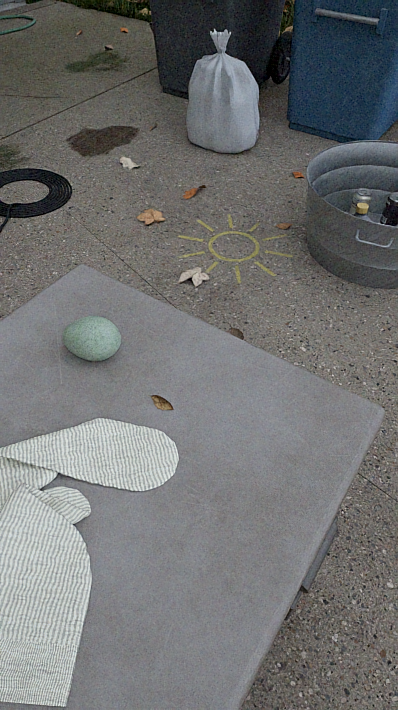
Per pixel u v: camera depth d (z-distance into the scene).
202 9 2.277
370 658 0.902
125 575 0.470
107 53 3.128
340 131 2.280
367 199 1.771
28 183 2.029
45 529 0.482
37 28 3.443
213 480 0.538
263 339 1.445
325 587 0.982
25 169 2.094
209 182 2.061
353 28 1.981
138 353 0.664
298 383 0.633
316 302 1.559
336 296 1.580
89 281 0.765
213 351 0.668
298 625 0.935
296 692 0.865
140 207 1.922
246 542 0.493
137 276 1.634
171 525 0.503
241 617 0.447
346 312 1.530
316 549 0.494
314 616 0.946
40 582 0.461
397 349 1.426
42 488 0.529
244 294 1.580
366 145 1.764
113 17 3.661
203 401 0.611
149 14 3.633
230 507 0.517
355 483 1.135
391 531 1.061
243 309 1.532
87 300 0.735
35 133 2.343
